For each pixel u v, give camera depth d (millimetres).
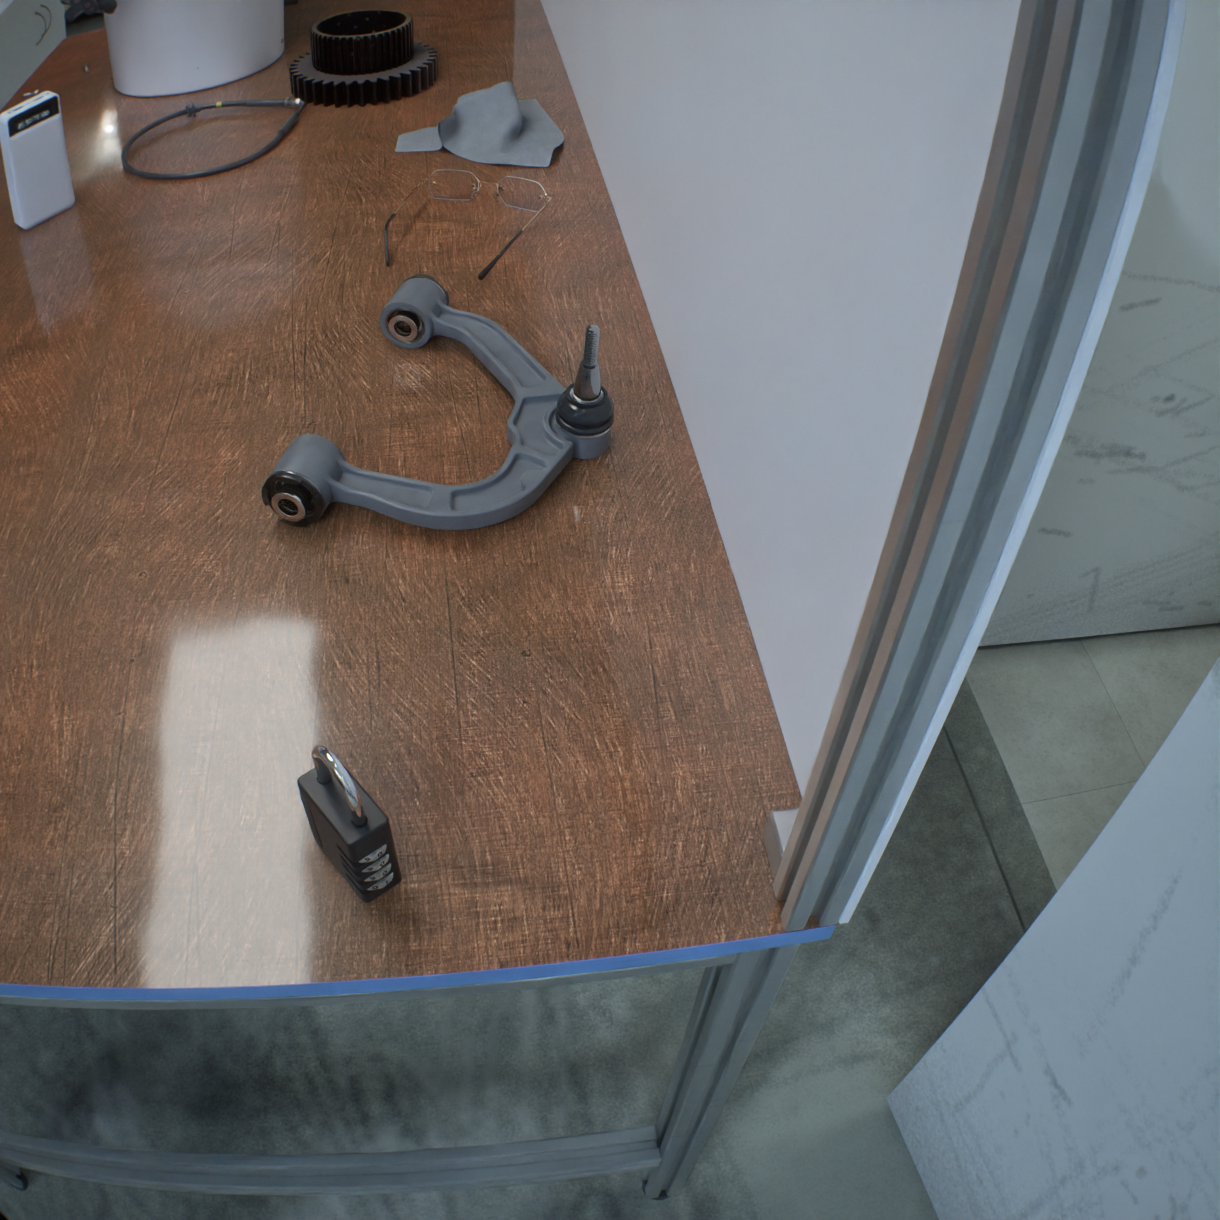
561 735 634
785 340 575
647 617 700
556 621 694
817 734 577
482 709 644
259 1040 1202
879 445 461
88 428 805
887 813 476
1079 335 293
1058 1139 819
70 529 728
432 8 1552
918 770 453
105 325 906
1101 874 737
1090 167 258
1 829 559
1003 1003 898
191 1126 1113
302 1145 1116
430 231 1028
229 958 523
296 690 645
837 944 1339
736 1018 691
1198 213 1127
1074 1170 793
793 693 615
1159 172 1083
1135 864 695
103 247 1006
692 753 630
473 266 984
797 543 587
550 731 636
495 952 539
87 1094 1117
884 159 418
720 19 624
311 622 682
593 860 579
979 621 384
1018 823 1472
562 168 1137
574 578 720
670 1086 860
